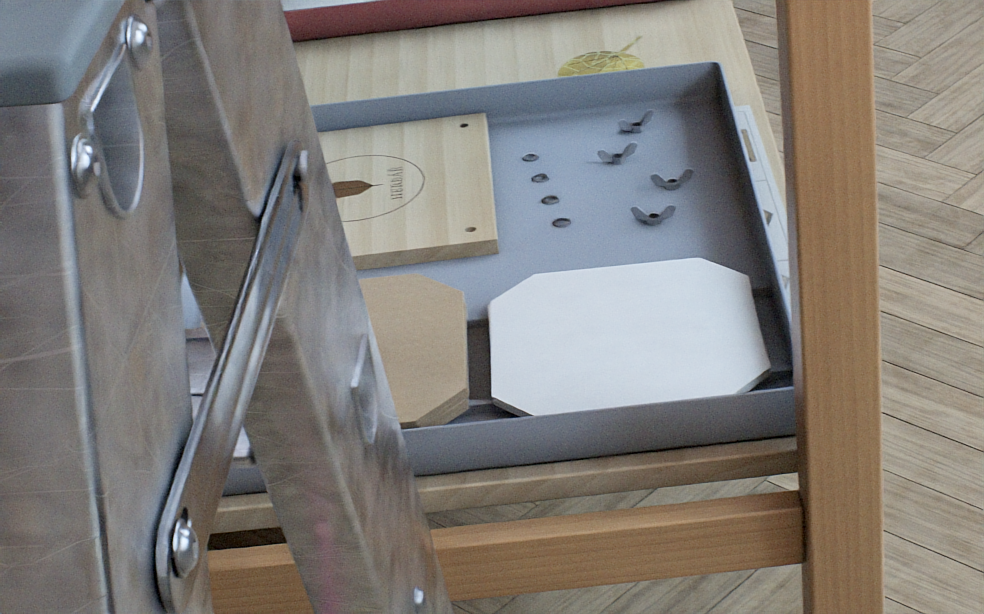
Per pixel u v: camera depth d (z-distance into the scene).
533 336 1.401
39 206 0.477
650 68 1.688
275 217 0.665
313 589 0.825
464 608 1.510
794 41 1.115
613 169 1.615
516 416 1.346
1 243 0.479
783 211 1.542
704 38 1.810
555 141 1.665
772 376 1.348
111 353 0.501
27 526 0.488
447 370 1.358
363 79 1.810
